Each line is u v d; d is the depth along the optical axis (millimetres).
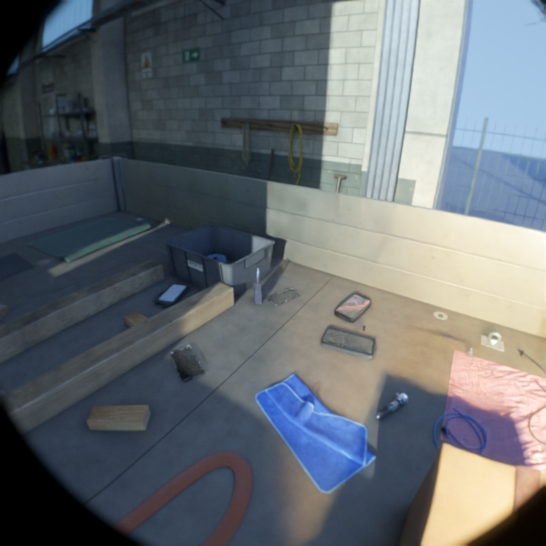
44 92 5203
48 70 4899
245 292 1259
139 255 1530
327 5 2233
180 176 1803
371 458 624
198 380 816
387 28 1773
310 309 1168
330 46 2335
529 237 982
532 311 1043
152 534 445
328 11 2246
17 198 1602
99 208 2102
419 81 1722
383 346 990
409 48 1751
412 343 1009
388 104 1927
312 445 656
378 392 811
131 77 3677
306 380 841
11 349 787
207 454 619
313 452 640
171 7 3004
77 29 3085
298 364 898
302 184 2874
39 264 1360
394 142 1945
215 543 448
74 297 1000
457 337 1044
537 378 848
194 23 2921
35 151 5566
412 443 666
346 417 733
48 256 1448
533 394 790
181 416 704
